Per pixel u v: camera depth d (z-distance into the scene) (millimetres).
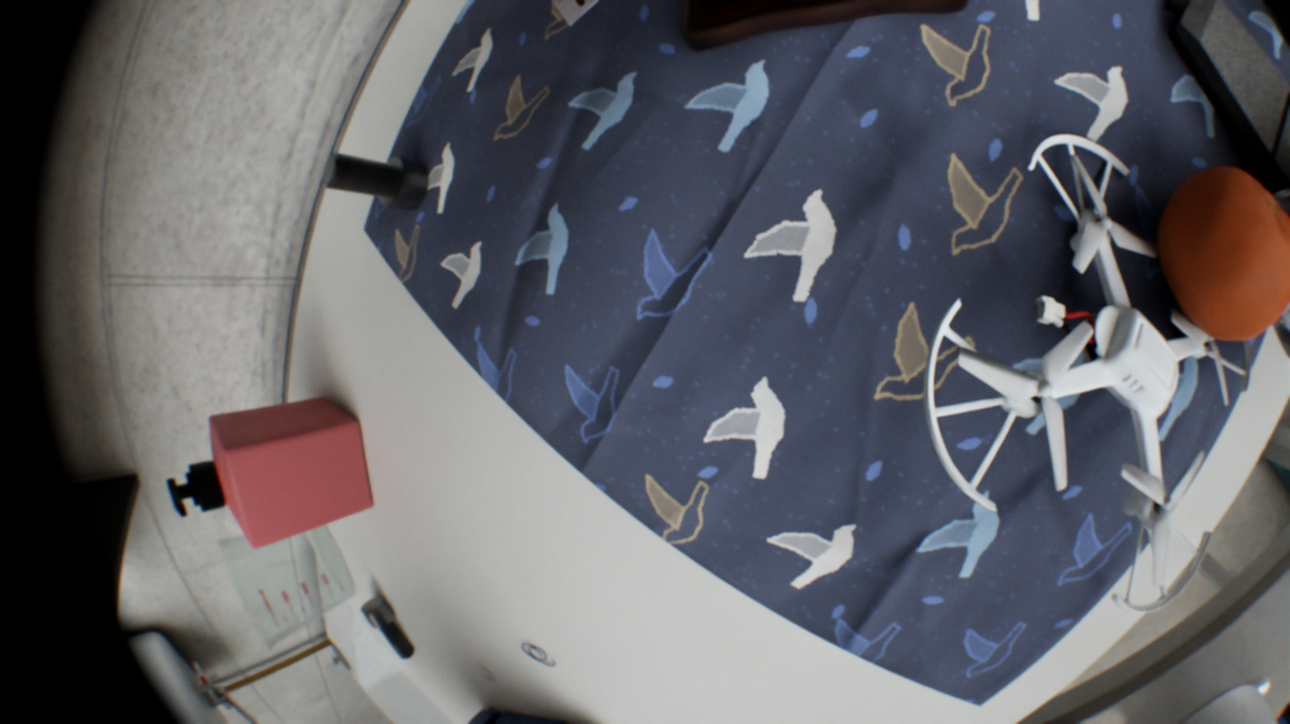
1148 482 93
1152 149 133
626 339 189
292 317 291
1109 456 138
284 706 288
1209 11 105
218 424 149
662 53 186
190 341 174
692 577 183
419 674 266
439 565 233
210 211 169
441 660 248
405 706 468
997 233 152
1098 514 138
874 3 153
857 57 165
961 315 156
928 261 159
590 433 194
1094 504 139
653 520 187
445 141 222
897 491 161
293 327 295
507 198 207
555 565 203
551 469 202
